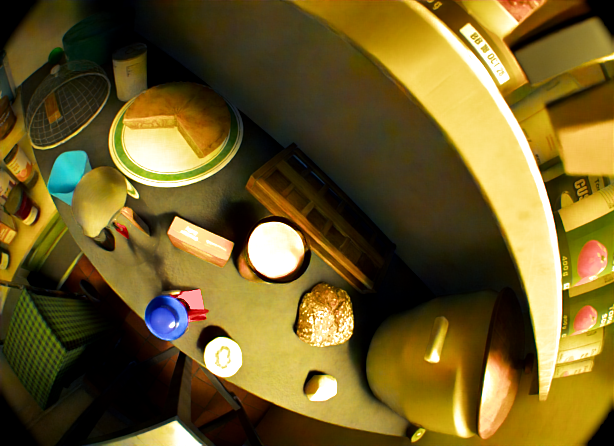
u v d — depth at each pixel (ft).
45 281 1.350
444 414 0.590
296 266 0.839
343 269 1.338
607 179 0.205
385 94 0.881
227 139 1.212
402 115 0.916
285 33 0.839
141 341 2.463
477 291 0.946
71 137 0.701
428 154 0.986
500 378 0.524
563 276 0.280
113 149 0.820
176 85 1.045
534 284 0.180
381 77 0.827
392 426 1.127
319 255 1.305
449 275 1.523
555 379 0.539
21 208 0.737
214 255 0.817
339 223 1.293
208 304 0.936
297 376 1.006
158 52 1.066
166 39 1.101
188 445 0.533
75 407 0.875
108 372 1.894
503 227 0.171
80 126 0.751
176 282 0.893
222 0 0.748
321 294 1.168
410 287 1.643
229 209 1.144
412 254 1.593
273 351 1.003
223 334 0.919
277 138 1.447
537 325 0.214
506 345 0.605
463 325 0.751
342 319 1.102
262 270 0.769
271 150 1.404
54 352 0.640
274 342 1.023
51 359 0.582
